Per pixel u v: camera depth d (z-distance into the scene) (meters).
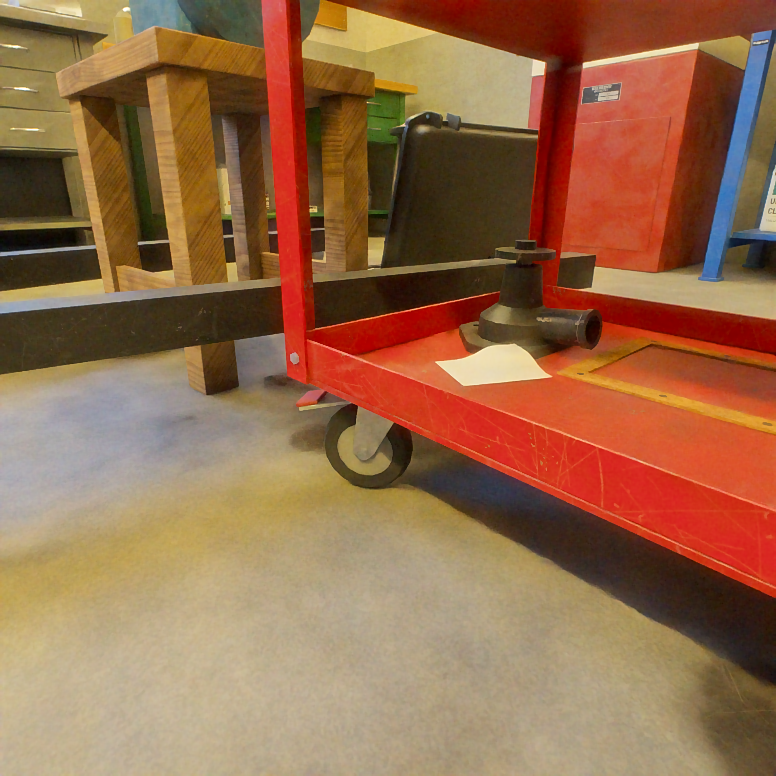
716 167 2.175
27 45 1.905
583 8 0.475
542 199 0.761
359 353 0.592
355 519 0.525
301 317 0.495
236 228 1.202
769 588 0.250
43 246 2.689
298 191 0.455
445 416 0.387
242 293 0.671
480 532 0.506
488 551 0.480
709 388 0.495
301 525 0.516
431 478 0.600
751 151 2.190
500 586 0.438
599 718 0.329
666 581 0.444
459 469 0.619
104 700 0.339
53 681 0.352
